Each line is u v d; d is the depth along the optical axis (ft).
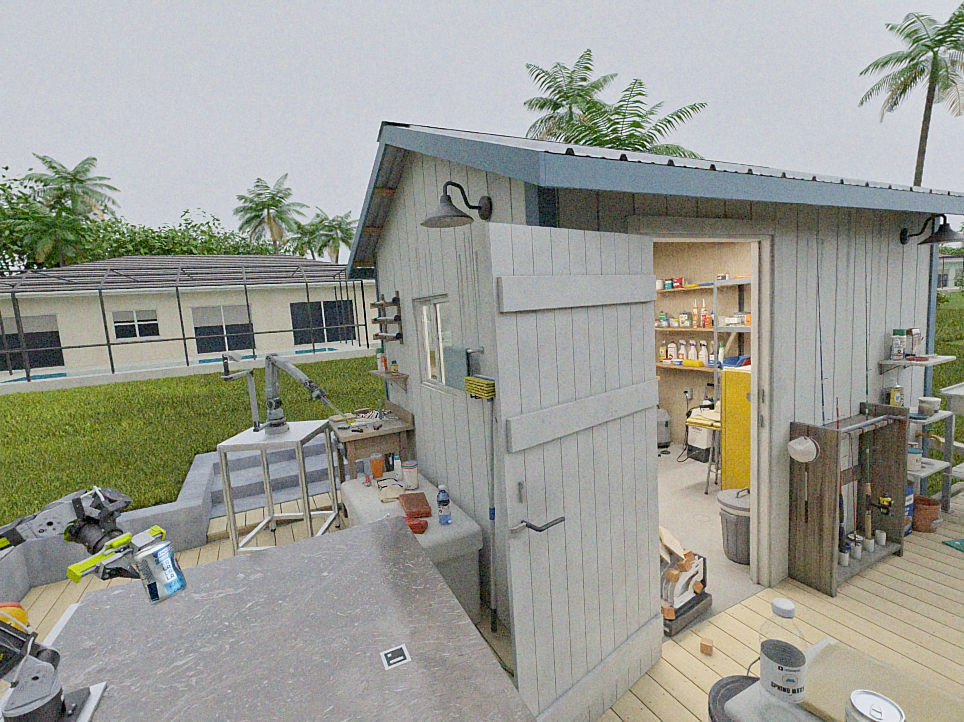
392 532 5.912
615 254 5.878
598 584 6.020
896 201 7.822
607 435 5.971
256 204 106.449
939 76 51.423
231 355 9.307
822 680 2.572
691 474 14.476
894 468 9.294
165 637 4.186
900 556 9.374
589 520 5.823
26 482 14.526
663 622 7.657
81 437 20.635
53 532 3.141
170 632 4.250
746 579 9.005
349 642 3.955
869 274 9.485
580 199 6.088
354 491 9.968
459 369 8.000
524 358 4.959
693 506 12.274
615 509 6.167
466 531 7.859
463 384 7.905
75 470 15.375
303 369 42.033
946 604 7.933
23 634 3.239
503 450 4.838
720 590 8.726
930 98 56.092
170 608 4.619
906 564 9.128
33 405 30.564
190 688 3.569
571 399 5.482
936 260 10.654
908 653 6.948
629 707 6.358
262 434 11.076
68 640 4.237
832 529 8.171
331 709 3.287
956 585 8.404
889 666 2.632
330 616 4.320
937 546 9.668
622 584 6.365
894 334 9.903
